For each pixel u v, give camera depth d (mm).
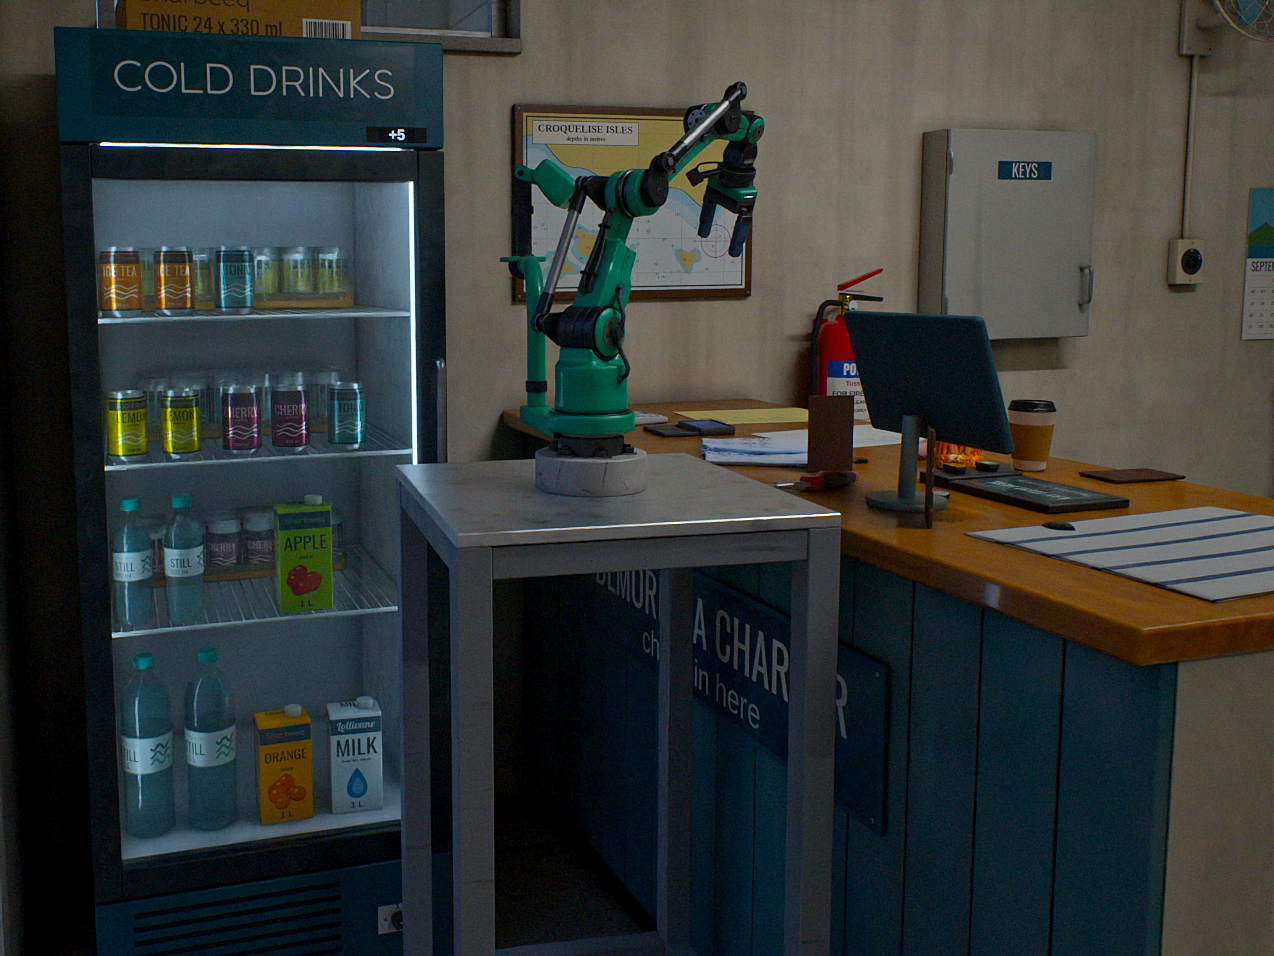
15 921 1968
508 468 1605
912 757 1338
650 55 2581
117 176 1708
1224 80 3037
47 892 2310
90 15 2249
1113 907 1071
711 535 1263
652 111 2580
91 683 1772
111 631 1774
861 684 1412
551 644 2462
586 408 1410
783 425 2258
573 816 2380
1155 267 3036
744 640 1676
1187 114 3015
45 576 2332
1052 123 2900
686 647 1715
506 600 2618
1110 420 3046
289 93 1765
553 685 2461
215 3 1892
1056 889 1136
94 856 1800
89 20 2249
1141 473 1663
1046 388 2978
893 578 1358
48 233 2267
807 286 2752
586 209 2559
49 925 2192
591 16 2533
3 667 1949
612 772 2177
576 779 2355
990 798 1219
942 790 1290
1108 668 1065
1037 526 1352
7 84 2220
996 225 2764
